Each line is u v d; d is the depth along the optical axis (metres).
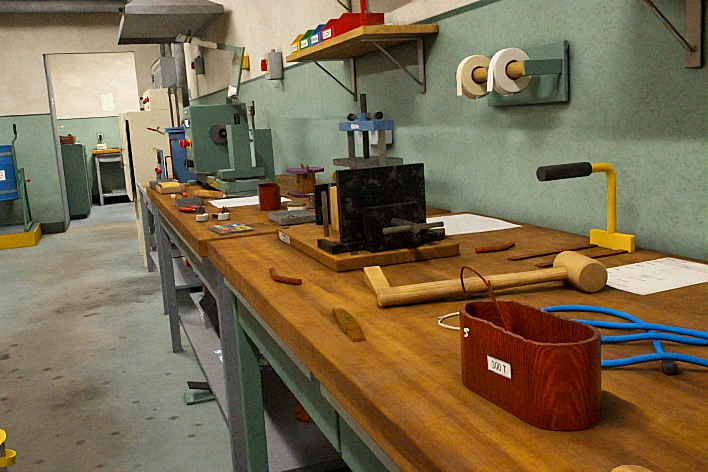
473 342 0.660
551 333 0.653
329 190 1.600
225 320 1.824
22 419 2.863
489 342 0.634
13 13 7.829
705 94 1.117
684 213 1.185
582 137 1.410
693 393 0.638
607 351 0.759
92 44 8.146
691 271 1.078
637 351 0.753
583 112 1.398
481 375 0.654
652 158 1.239
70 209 9.458
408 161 2.212
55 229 8.265
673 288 0.989
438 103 1.976
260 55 3.910
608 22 1.303
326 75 2.872
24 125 8.011
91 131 11.466
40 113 8.052
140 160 5.732
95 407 2.940
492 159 1.740
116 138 11.611
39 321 4.366
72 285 5.348
